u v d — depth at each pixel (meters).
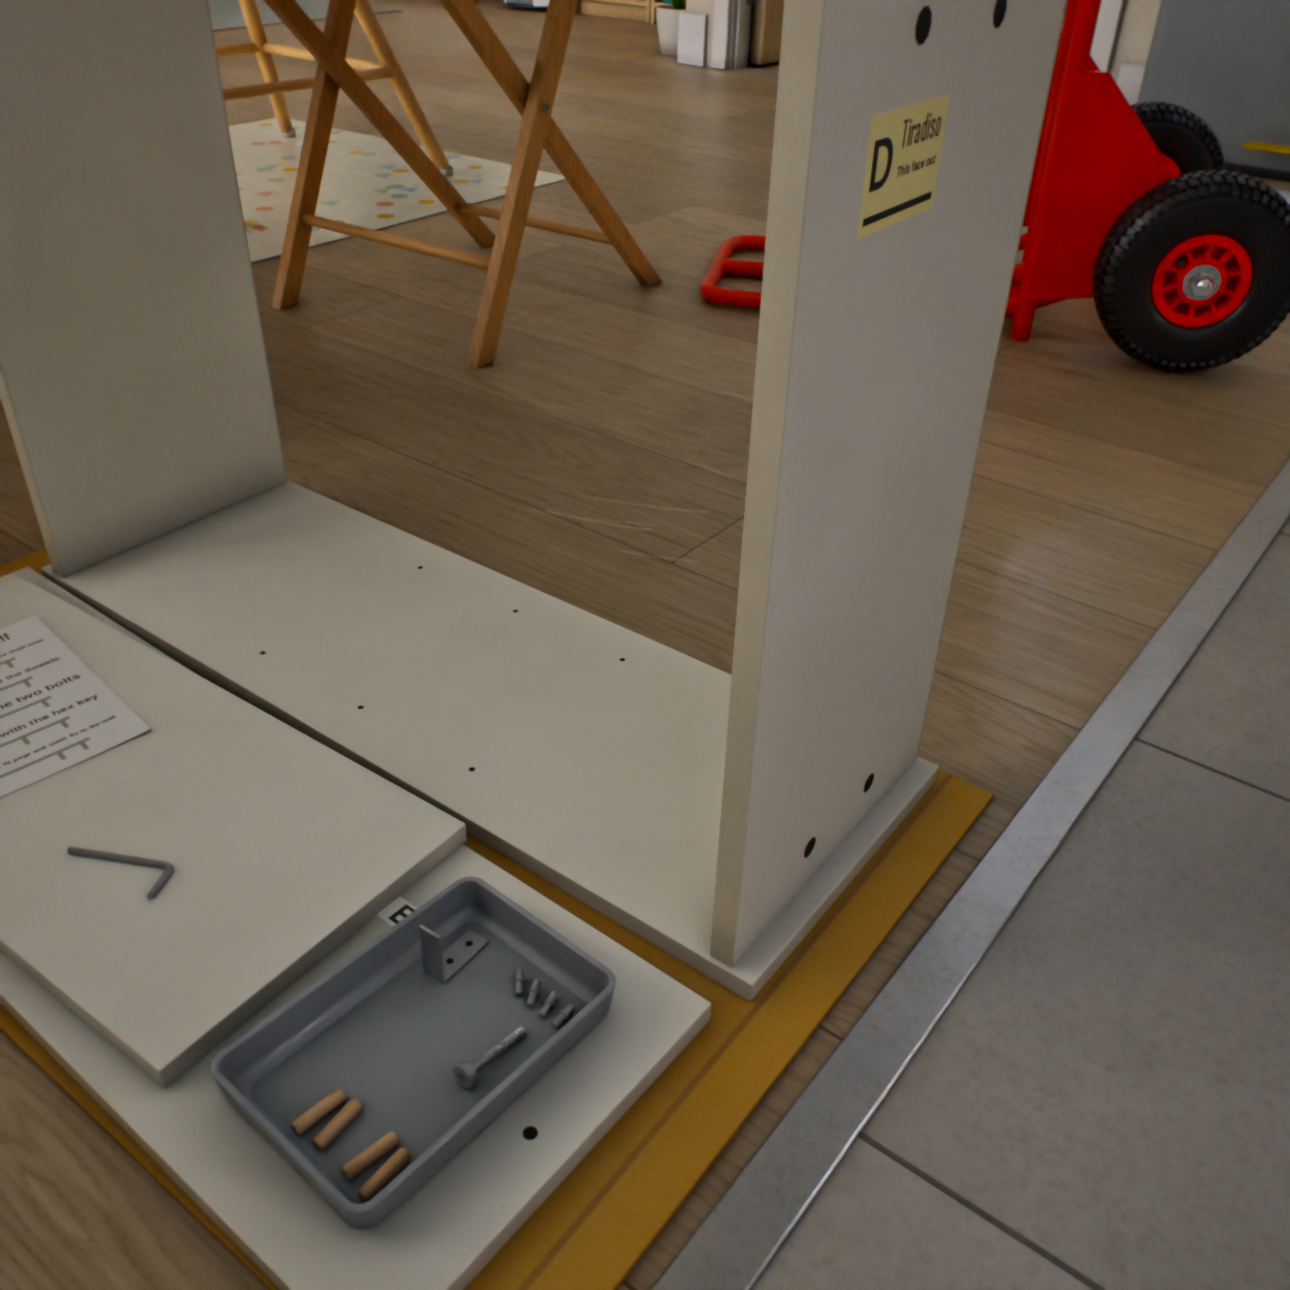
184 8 0.974
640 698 0.938
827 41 0.435
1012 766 0.913
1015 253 0.672
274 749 0.850
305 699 0.927
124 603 1.036
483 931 0.729
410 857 0.763
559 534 1.203
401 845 0.772
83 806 0.796
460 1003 0.683
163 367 1.075
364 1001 0.683
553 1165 0.605
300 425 1.410
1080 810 0.868
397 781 0.855
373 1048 0.656
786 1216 0.604
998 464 1.366
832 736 0.713
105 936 0.703
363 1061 0.649
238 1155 0.605
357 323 1.711
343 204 2.252
